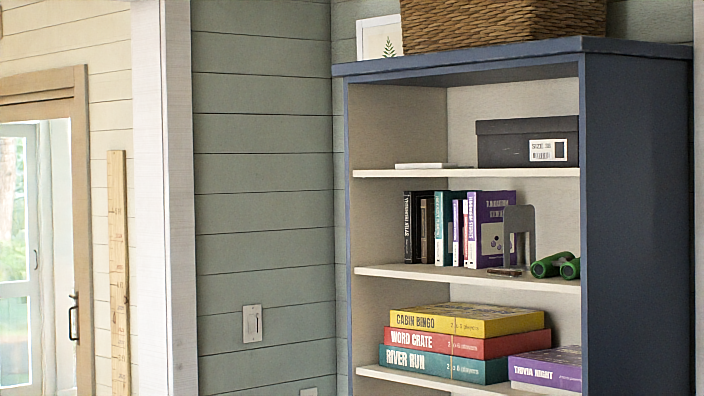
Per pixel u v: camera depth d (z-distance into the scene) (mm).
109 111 4893
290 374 3714
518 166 2798
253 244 3610
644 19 2902
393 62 2931
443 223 3106
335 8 3783
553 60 2588
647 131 2680
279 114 3689
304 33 3732
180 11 3399
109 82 4884
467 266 3070
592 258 2551
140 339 3514
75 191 5184
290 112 3699
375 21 3607
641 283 2673
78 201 5079
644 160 2673
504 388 2816
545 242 3109
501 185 3218
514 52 2633
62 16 5173
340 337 3834
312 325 3771
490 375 2865
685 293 2791
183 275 3419
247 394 3603
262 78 3624
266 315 3647
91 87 5000
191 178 3433
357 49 3674
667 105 2731
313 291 3771
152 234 3442
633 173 2646
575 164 2670
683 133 2776
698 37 2767
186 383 3431
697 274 2791
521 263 3166
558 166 2707
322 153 3789
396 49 3546
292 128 3706
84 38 5032
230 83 3545
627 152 2630
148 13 3417
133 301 4799
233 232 3560
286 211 3694
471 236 3023
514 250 3114
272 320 3663
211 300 3510
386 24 3572
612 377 2605
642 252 2673
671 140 2744
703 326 2784
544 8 2710
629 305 2643
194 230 3443
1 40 5646
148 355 3483
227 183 3543
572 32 2784
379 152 3190
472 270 2985
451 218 3125
